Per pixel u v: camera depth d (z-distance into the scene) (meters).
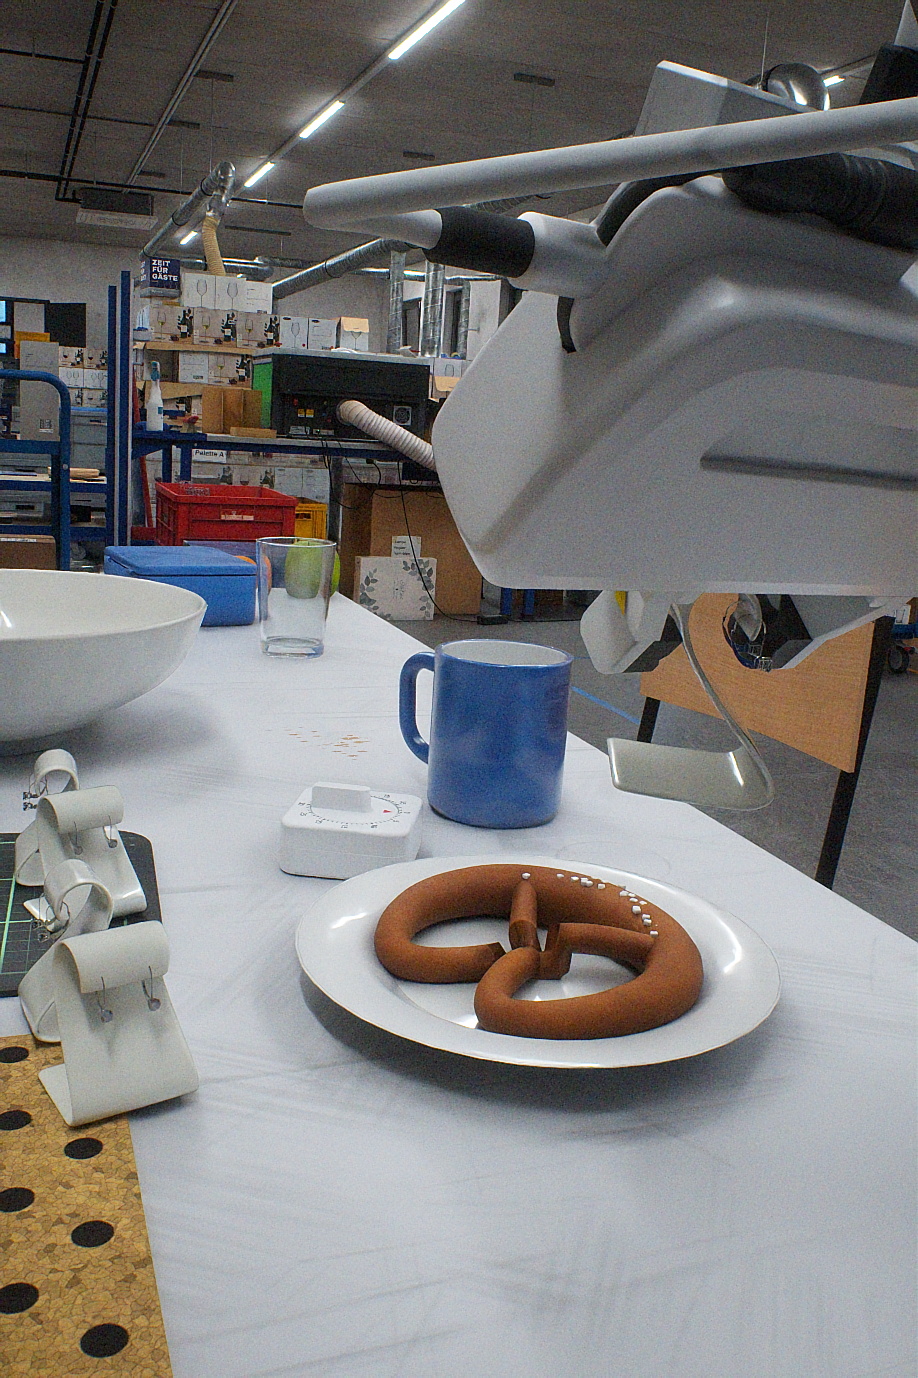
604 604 0.290
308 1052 0.430
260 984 0.479
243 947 0.511
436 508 5.947
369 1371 0.285
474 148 11.110
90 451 7.047
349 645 1.201
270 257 15.755
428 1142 0.381
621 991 0.434
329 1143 0.377
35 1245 0.316
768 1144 0.391
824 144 0.145
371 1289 0.313
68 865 0.438
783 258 0.186
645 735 1.644
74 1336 0.285
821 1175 0.375
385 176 0.152
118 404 4.637
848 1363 0.296
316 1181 0.357
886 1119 0.409
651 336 0.181
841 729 1.328
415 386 5.725
